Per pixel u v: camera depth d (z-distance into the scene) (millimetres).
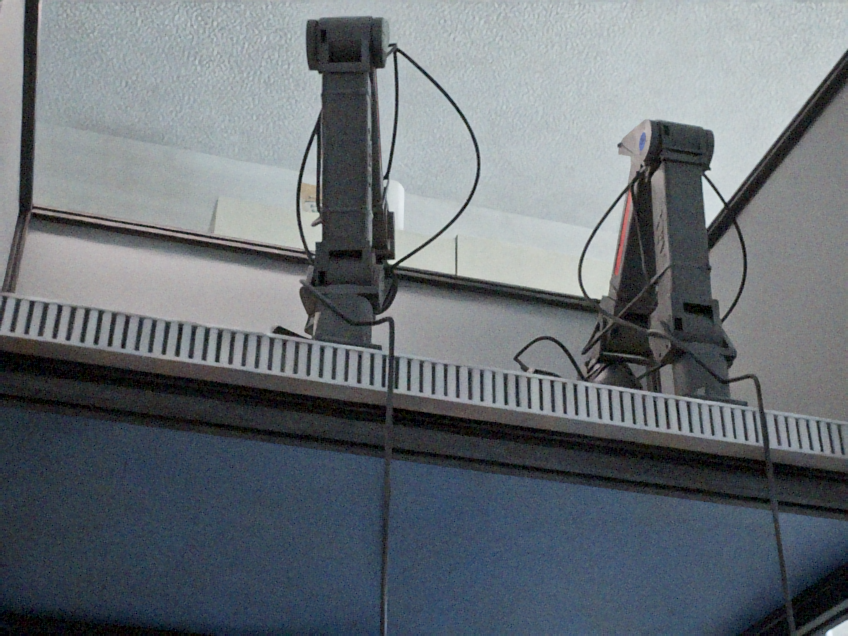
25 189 2207
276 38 3209
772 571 1685
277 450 1412
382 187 1603
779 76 3295
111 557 1680
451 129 3487
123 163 3496
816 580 1710
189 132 3514
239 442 1397
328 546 1637
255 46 3233
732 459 1384
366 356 1280
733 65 3264
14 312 1205
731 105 3389
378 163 1567
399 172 3645
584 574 1704
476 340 2391
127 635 1897
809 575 1695
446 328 2387
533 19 3141
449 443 1302
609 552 1640
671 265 1531
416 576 1720
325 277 1460
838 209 1908
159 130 3509
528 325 2440
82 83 3357
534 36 3189
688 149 1604
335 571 1709
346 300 1356
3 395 1230
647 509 1527
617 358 1714
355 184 1416
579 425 1319
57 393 1217
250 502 1528
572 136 3503
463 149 3556
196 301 2274
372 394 1271
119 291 2244
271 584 1753
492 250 3280
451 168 3626
